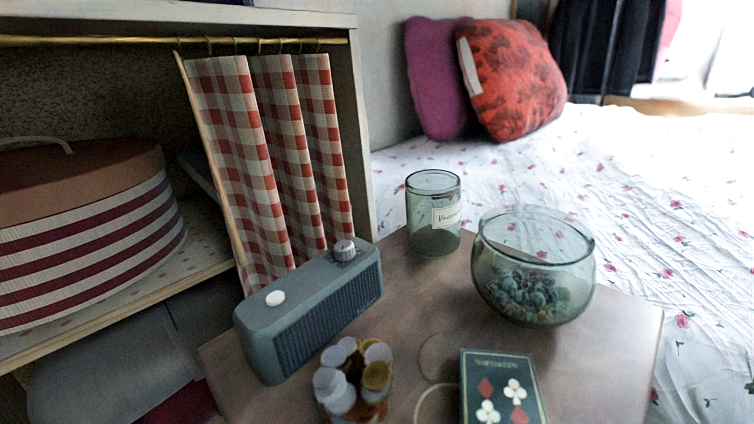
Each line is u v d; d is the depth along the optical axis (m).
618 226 0.601
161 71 0.659
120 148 0.496
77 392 0.461
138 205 0.453
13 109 0.526
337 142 0.487
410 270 0.393
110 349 0.516
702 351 0.370
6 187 0.351
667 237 0.546
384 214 0.700
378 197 0.736
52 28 0.344
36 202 0.353
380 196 0.736
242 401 0.250
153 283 0.448
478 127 1.364
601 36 1.864
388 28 1.107
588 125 1.363
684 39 2.403
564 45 1.911
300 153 0.446
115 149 0.492
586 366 0.266
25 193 0.346
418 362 0.276
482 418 0.217
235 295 0.614
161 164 0.505
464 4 1.401
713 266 0.466
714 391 0.351
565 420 0.228
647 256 0.521
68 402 0.452
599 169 0.839
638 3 1.664
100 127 0.609
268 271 0.504
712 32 2.290
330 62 0.563
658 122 1.163
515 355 0.260
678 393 0.367
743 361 0.352
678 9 1.675
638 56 1.745
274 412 0.241
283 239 0.450
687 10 2.344
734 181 0.702
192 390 0.576
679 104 2.064
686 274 0.468
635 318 0.311
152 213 0.476
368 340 0.264
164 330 0.549
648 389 0.247
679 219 0.567
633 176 0.749
